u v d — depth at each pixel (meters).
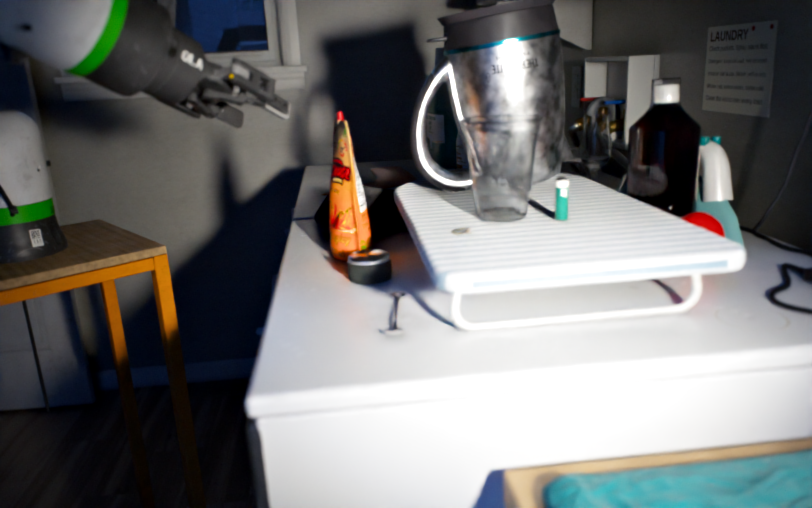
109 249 1.208
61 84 2.409
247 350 2.781
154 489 2.075
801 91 1.002
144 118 2.486
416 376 0.580
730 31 1.163
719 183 0.890
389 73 2.530
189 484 1.342
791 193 1.041
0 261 1.146
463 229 0.743
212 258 2.658
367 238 0.933
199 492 1.357
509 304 0.739
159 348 2.740
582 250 0.644
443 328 0.682
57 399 2.604
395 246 0.998
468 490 0.603
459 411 0.579
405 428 0.579
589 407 0.591
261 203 2.617
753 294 0.732
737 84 1.155
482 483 0.602
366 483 0.590
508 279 0.596
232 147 2.547
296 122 2.545
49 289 1.099
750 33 1.109
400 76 2.537
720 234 0.802
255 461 0.574
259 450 0.571
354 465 0.584
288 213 2.639
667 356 0.594
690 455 0.575
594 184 0.964
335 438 0.575
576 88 1.910
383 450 0.582
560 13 1.750
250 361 2.784
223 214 2.614
